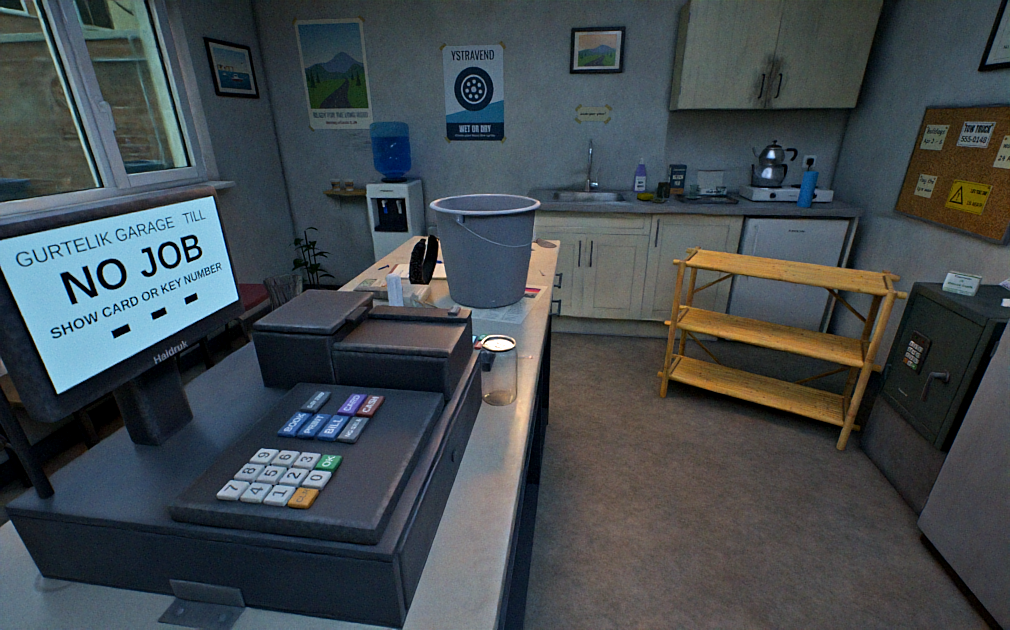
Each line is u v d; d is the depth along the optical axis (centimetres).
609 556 160.5
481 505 61.5
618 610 142.9
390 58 323.7
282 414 58.8
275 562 45.2
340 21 319.0
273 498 44.9
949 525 150.5
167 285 53.1
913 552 161.4
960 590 148.3
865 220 275.9
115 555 48.4
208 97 289.2
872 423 204.6
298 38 327.0
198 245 57.2
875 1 251.0
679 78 283.0
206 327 59.2
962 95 210.1
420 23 312.7
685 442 216.8
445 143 340.7
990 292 169.6
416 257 131.1
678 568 156.1
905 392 183.1
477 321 117.6
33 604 49.2
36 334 40.3
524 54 311.2
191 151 283.5
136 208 49.0
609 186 336.2
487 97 324.5
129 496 49.1
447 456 60.1
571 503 182.8
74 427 219.1
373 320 74.3
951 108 214.2
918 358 175.9
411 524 47.4
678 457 207.2
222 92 298.1
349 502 45.2
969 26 208.2
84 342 44.3
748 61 269.7
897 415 189.4
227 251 61.9
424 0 307.2
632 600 145.8
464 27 310.0
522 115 326.0
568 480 194.4
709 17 264.2
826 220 269.6
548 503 182.8
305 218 379.2
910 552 161.4
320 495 46.0
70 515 47.0
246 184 326.3
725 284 293.7
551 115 323.3
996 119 190.7
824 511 178.4
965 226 203.2
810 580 151.8
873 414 204.3
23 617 47.9
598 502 183.2
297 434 54.1
